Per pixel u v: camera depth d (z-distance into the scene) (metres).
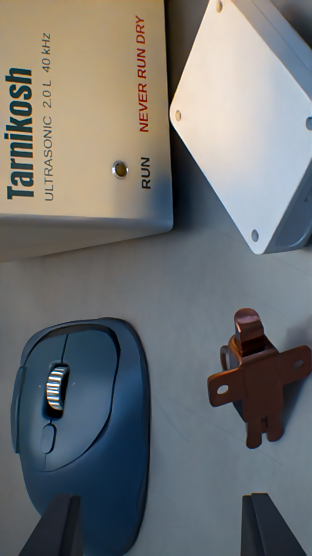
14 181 0.374
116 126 0.405
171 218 0.419
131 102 0.411
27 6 0.383
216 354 0.415
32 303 0.552
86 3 0.401
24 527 0.562
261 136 0.347
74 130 0.392
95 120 0.399
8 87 0.375
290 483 0.376
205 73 0.376
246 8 0.352
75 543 0.186
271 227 0.349
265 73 0.340
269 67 0.337
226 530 0.408
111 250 0.483
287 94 0.330
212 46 0.369
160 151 0.419
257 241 0.359
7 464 0.579
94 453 0.451
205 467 0.420
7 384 0.578
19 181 0.375
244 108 0.355
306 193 0.339
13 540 0.574
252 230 0.361
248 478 0.397
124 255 0.473
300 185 0.333
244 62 0.351
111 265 0.483
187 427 0.431
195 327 0.427
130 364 0.456
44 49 0.386
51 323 0.533
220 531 0.411
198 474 0.424
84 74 0.397
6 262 0.579
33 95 0.382
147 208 0.412
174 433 0.439
